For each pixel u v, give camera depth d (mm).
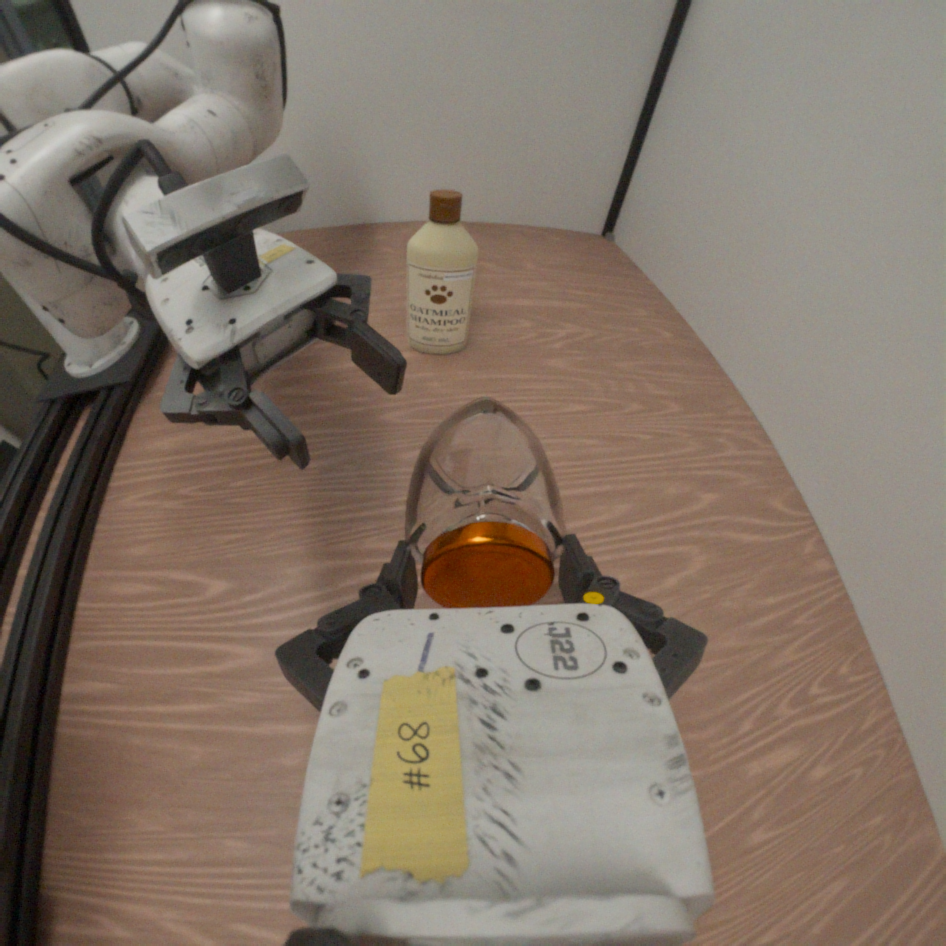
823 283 333
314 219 666
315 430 398
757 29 277
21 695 185
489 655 102
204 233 127
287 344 207
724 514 393
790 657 306
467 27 393
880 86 192
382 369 206
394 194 656
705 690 289
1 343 298
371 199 656
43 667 215
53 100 152
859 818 214
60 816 172
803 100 269
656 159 557
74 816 176
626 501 388
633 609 139
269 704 257
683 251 571
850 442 340
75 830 170
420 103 499
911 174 200
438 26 387
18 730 172
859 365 313
